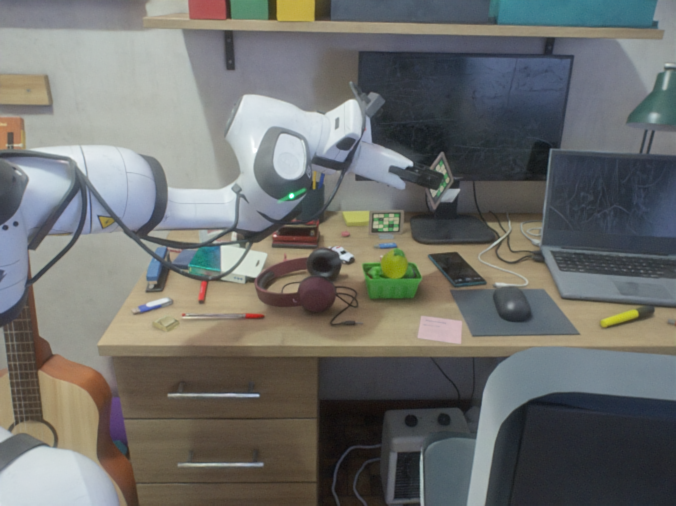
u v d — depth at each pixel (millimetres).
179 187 1528
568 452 510
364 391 1845
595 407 495
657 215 1280
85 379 1178
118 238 1587
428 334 995
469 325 1022
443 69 1263
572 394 501
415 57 1250
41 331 1711
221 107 1440
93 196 646
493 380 547
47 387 1133
